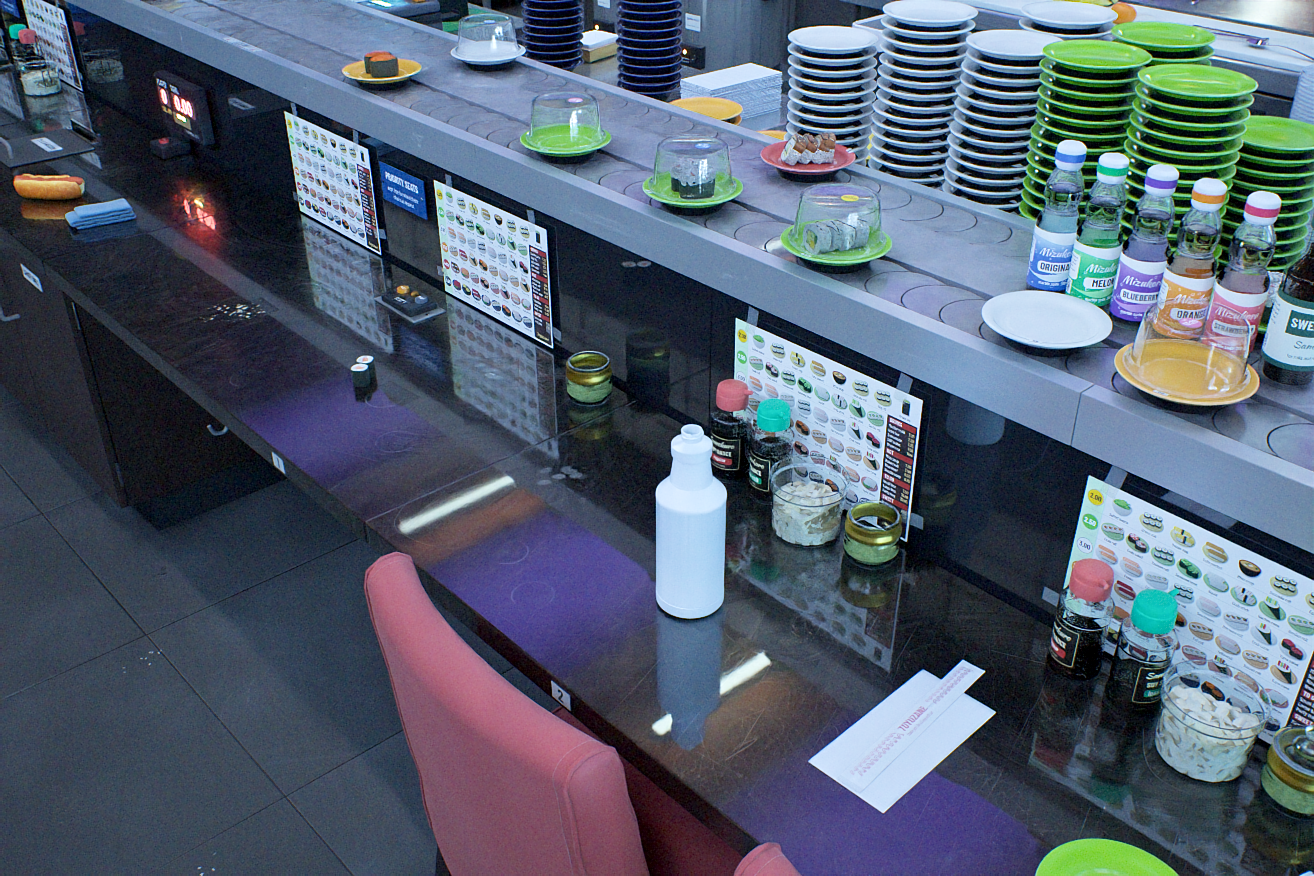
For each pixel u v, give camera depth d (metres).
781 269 1.675
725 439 1.793
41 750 2.367
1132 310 1.505
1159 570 1.407
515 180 2.066
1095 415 1.386
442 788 1.486
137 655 2.595
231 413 2.003
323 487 1.821
